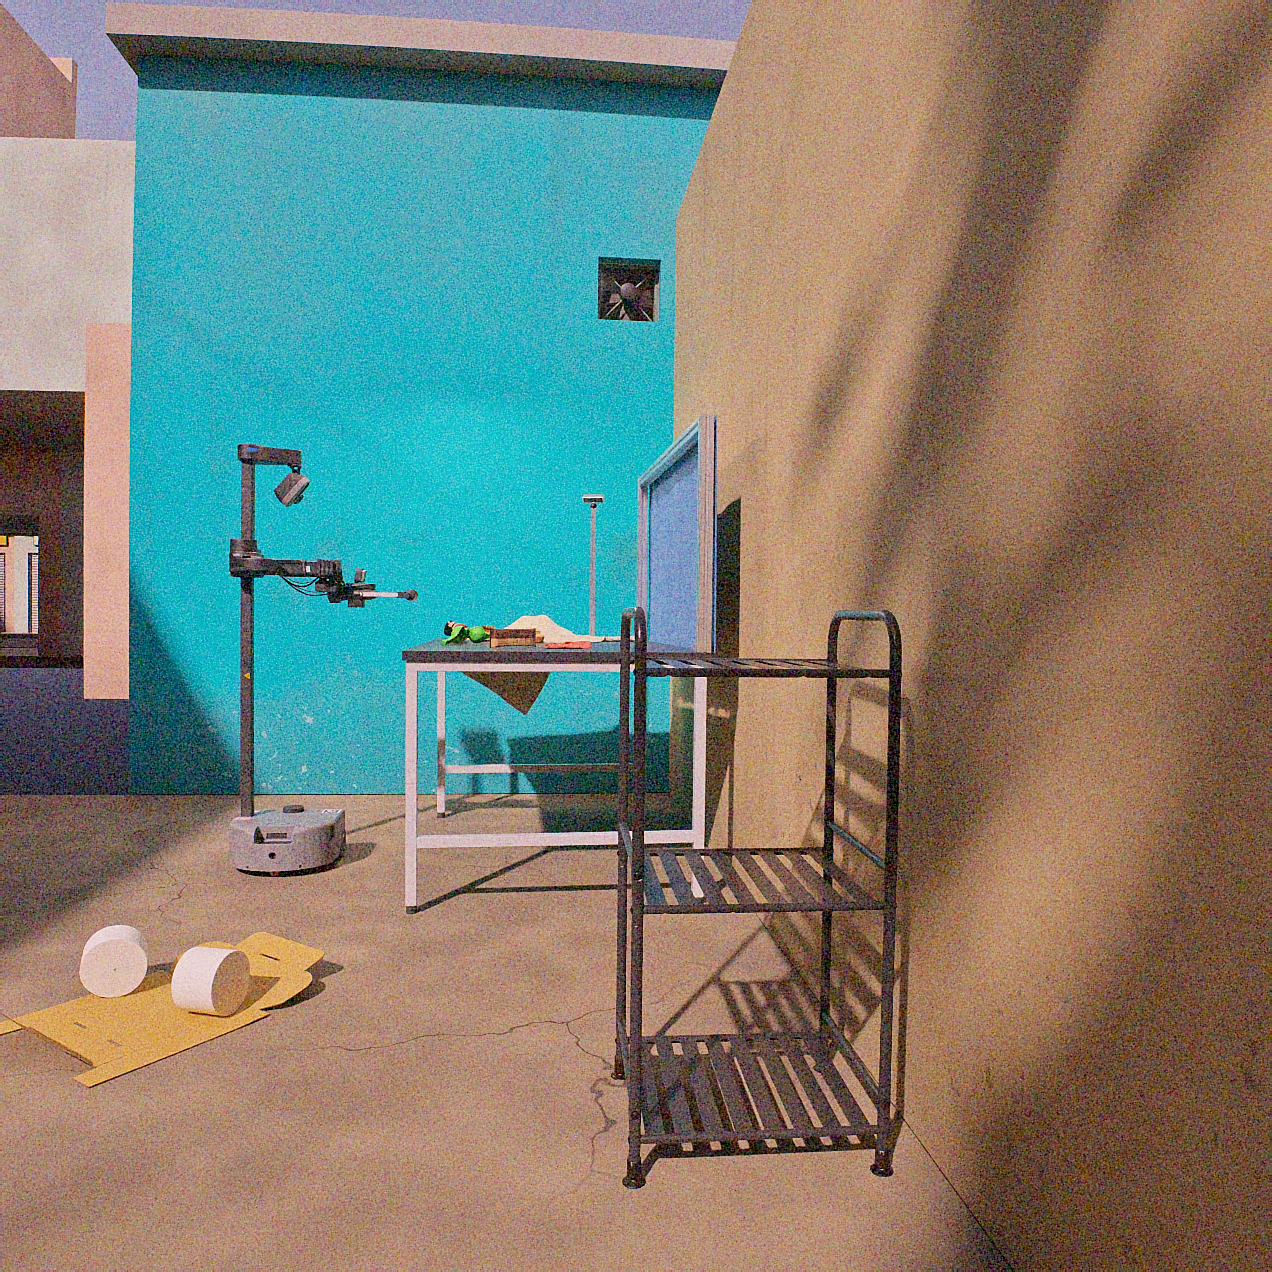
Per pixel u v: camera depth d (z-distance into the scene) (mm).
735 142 3030
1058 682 1110
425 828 3659
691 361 3906
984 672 1299
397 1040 1833
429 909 2658
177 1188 1333
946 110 1425
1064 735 1096
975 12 1323
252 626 3090
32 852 3171
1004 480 1246
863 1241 1245
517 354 4337
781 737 2395
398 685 4316
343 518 4271
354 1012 1958
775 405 2487
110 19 3951
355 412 4265
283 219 4208
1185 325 887
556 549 4379
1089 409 1049
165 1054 1739
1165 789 913
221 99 4163
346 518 4272
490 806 4097
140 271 4146
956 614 1390
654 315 4491
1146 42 938
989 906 1274
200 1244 1213
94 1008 1933
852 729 1851
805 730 2179
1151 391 939
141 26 3967
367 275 4255
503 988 2103
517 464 4350
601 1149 1465
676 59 4222
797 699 2250
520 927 2518
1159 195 923
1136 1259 934
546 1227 1270
